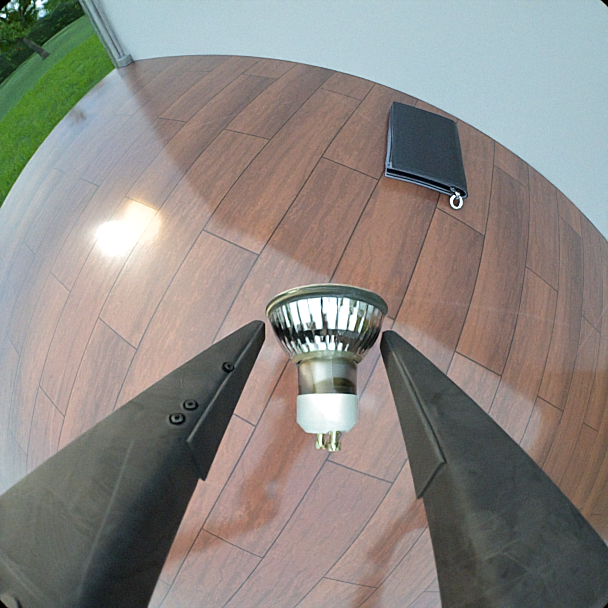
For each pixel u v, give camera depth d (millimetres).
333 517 198
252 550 188
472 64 202
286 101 300
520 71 165
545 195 276
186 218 260
